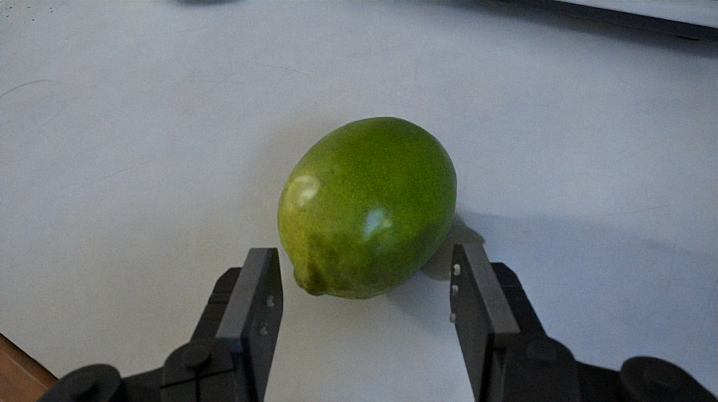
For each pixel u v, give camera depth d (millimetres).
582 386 87
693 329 156
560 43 252
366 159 141
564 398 78
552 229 185
